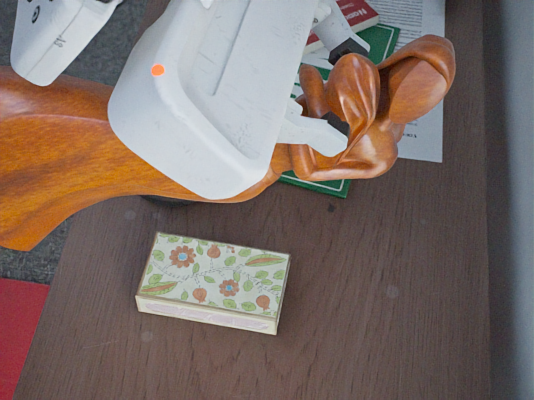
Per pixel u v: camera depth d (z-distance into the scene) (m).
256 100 0.390
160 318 0.661
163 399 0.621
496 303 0.808
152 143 0.372
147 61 0.361
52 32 0.337
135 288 0.676
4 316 1.508
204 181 0.381
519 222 0.760
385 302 0.680
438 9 0.897
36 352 0.638
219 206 0.728
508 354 0.737
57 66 0.356
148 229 0.710
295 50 0.420
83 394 0.620
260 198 0.736
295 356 0.647
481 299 0.686
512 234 0.780
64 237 1.629
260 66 0.400
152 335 0.652
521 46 0.847
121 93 0.374
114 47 1.947
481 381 0.643
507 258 0.788
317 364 0.644
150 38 0.383
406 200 0.743
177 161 0.375
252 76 0.394
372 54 0.846
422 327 0.668
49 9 0.334
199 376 0.633
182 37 0.362
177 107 0.352
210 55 0.385
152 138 0.369
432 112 0.807
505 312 0.768
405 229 0.724
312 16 0.440
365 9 0.867
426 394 0.634
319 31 0.476
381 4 0.897
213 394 0.625
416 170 0.764
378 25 0.872
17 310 1.517
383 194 0.745
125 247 0.698
